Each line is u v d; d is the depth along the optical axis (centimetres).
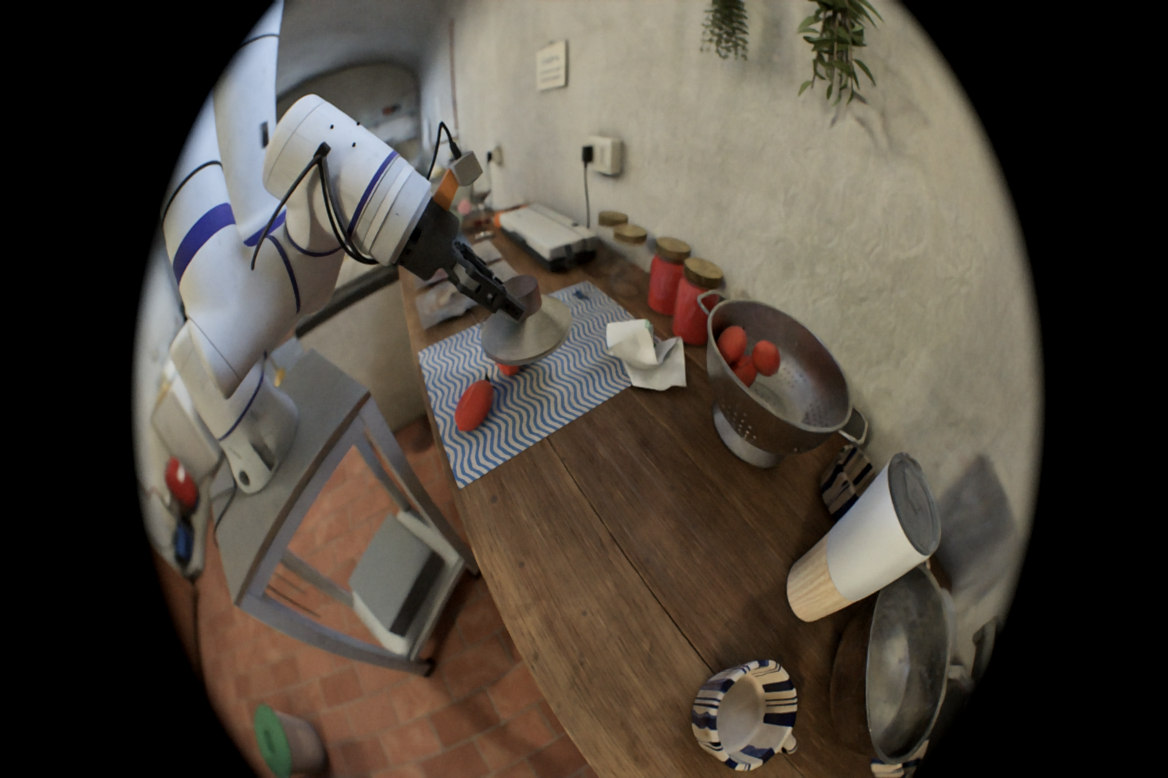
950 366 18.9
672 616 26.3
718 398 35.3
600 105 60.9
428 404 43.4
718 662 22.7
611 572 29.5
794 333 40.4
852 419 39.0
